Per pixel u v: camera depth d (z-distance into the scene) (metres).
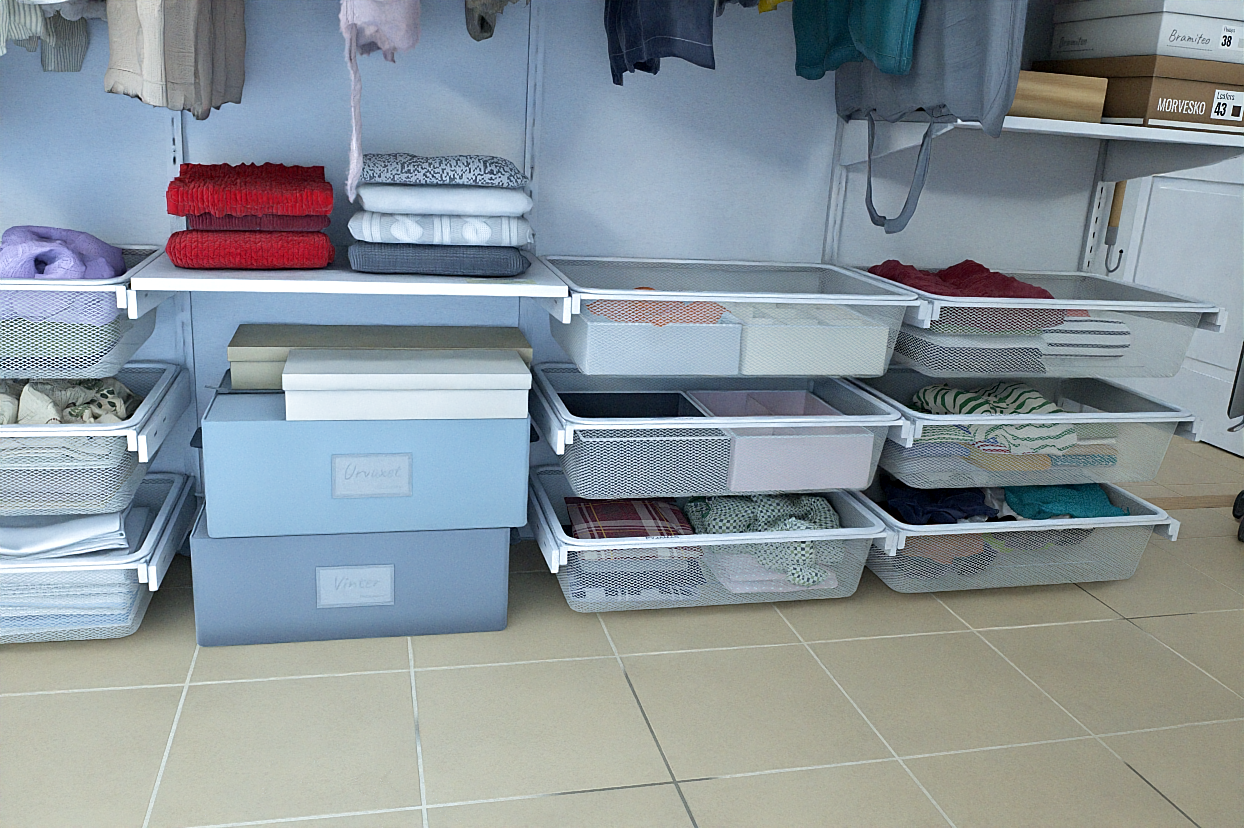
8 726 1.370
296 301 1.850
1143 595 2.008
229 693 1.486
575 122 1.876
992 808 1.335
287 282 1.438
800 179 2.011
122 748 1.342
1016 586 2.016
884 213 2.074
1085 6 1.853
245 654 1.593
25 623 1.546
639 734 1.453
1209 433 3.077
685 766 1.386
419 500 1.613
